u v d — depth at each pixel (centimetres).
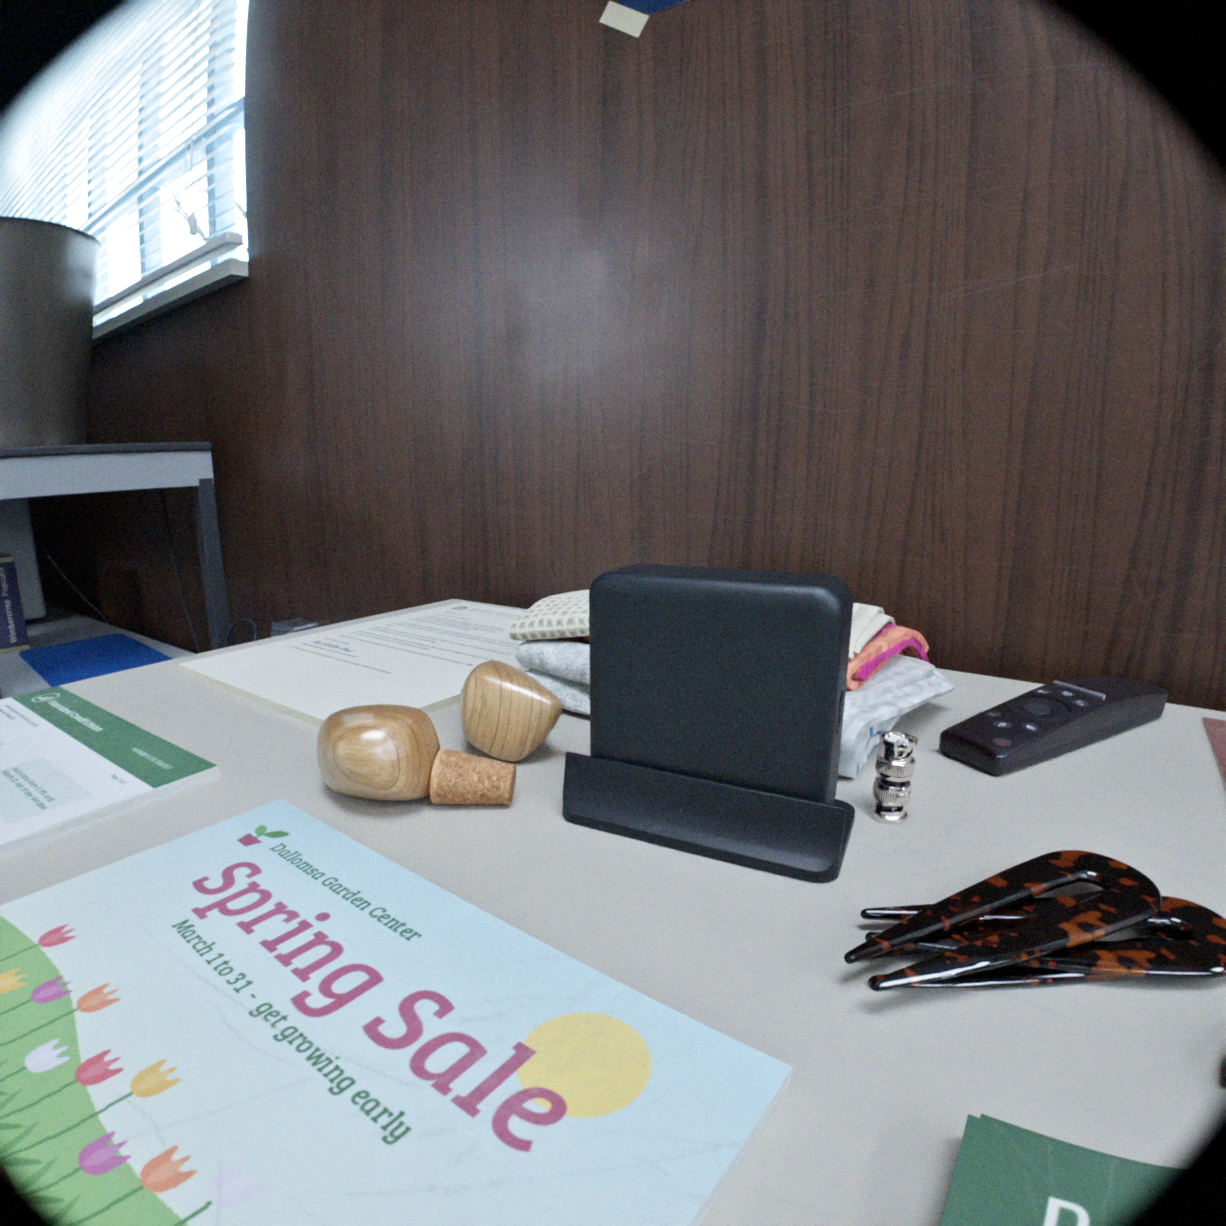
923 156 42.6
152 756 31.3
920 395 46.5
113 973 17.0
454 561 77.0
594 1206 11.5
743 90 48.3
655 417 58.8
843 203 46.4
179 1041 15.0
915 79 41.5
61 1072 13.6
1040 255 40.1
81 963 17.3
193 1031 15.3
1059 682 35.1
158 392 112.0
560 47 56.0
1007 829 25.4
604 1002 16.7
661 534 60.8
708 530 58.1
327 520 89.5
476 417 70.7
